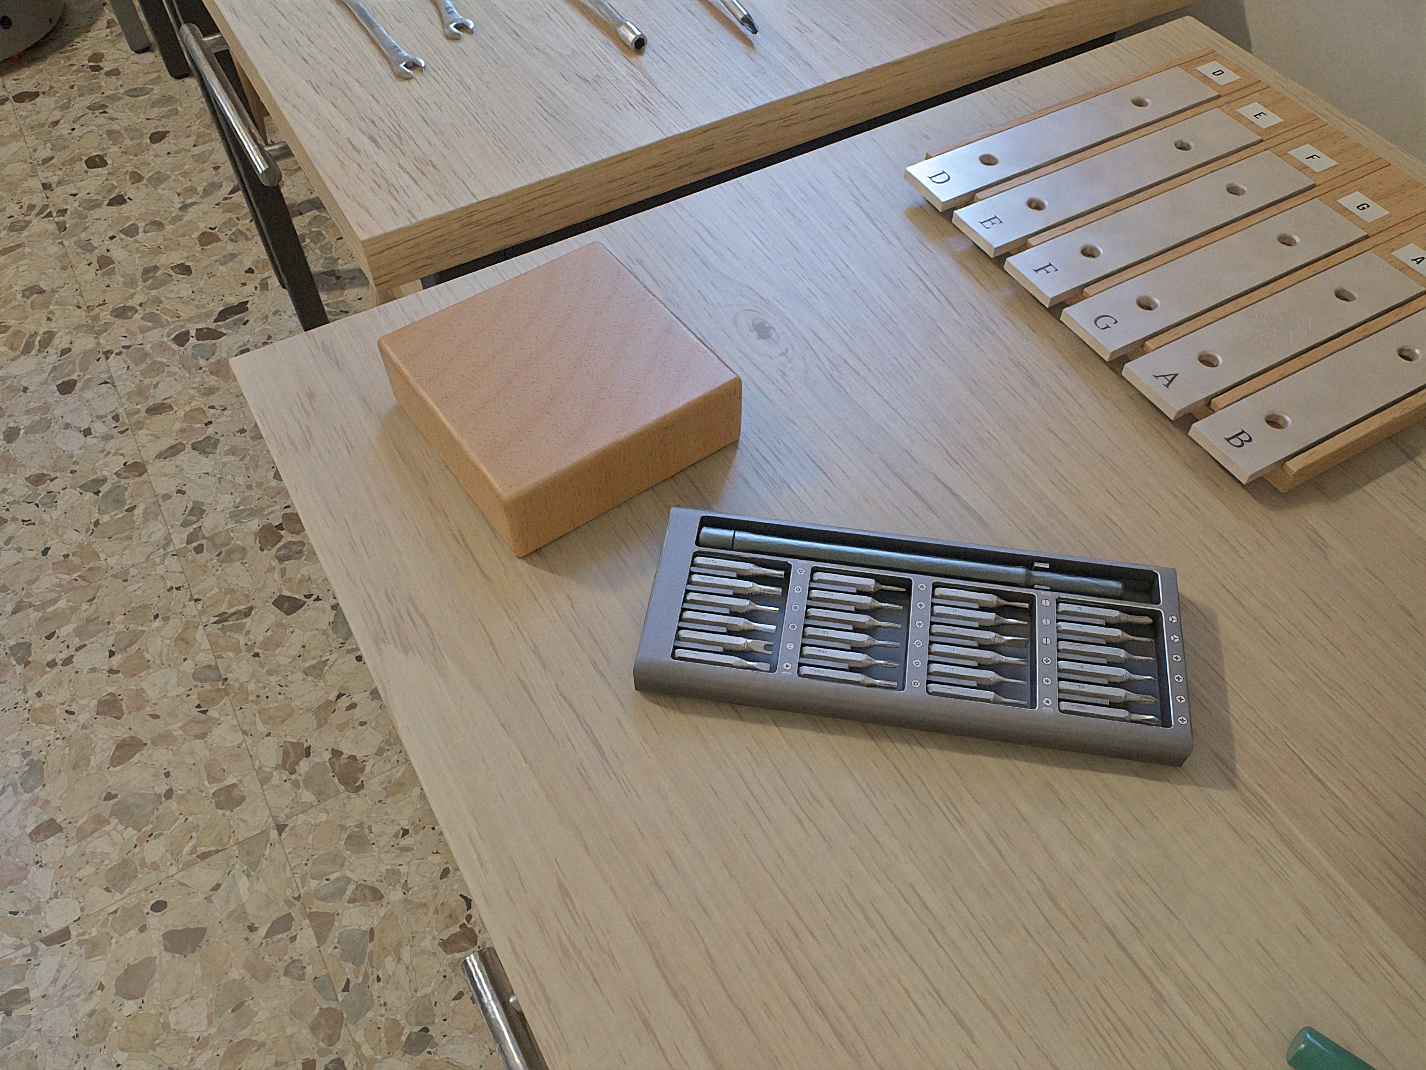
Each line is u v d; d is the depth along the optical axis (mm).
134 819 1162
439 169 490
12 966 1076
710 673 324
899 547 355
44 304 1627
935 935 294
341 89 526
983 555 351
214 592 1329
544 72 534
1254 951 291
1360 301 417
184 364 1554
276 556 1359
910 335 427
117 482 1429
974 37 555
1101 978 287
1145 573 346
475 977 360
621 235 463
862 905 298
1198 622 350
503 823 312
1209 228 443
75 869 1131
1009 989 285
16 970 1074
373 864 1132
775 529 358
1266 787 318
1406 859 305
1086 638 332
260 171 613
